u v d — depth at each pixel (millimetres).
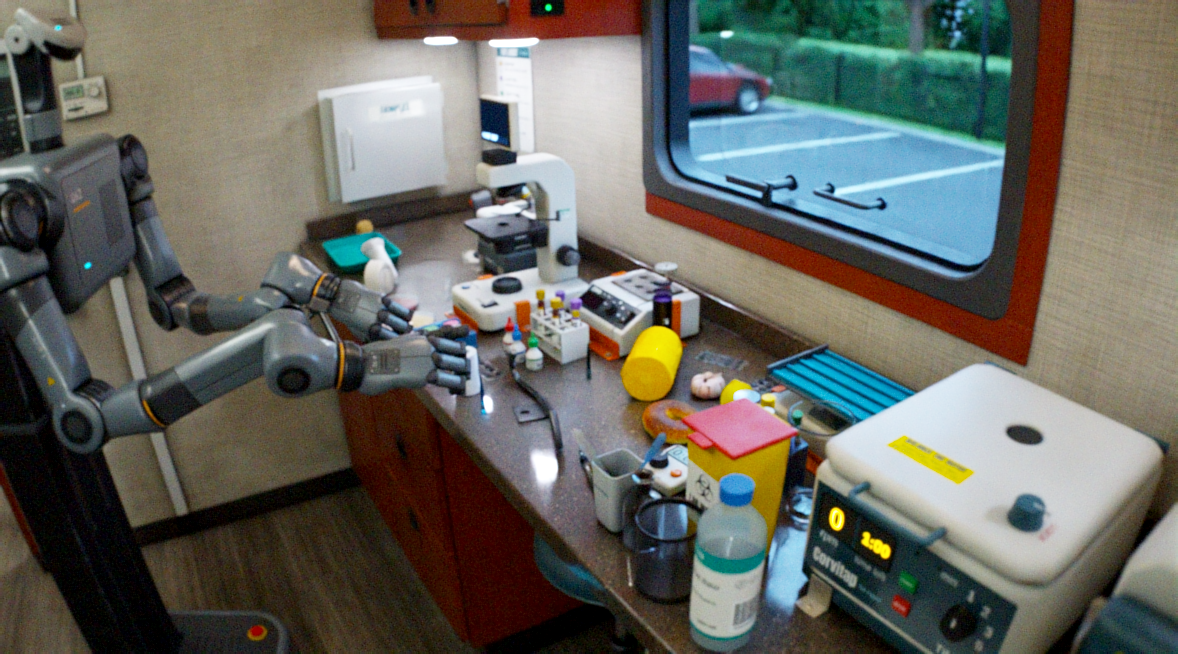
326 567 2194
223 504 2342
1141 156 762
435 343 973
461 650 1896
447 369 979
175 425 2178
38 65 957
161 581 2074
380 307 1175
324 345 916
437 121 2217
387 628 1965
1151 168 754
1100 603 429
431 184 2274
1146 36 718
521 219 1625
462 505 1616
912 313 1147
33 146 994
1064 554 587
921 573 688
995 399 849
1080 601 674
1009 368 1010
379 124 2127
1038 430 782
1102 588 728
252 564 2187
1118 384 851
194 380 925
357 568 2196
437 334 999
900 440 784
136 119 1843
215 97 1948
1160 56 710
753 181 1416
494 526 1681
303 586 2109
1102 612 402
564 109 1935
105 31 1712
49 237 927
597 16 1504
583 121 1871
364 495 2546
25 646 1753
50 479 1137
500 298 1605
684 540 818
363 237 2156
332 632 1939
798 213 1367
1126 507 670
